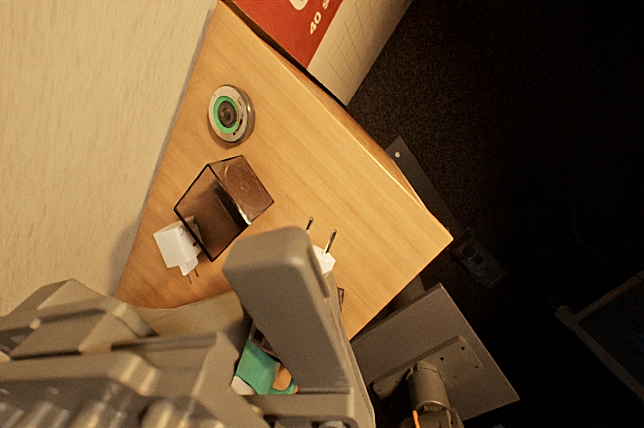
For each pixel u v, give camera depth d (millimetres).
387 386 436
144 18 228
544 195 913
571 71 798
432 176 991
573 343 1036
